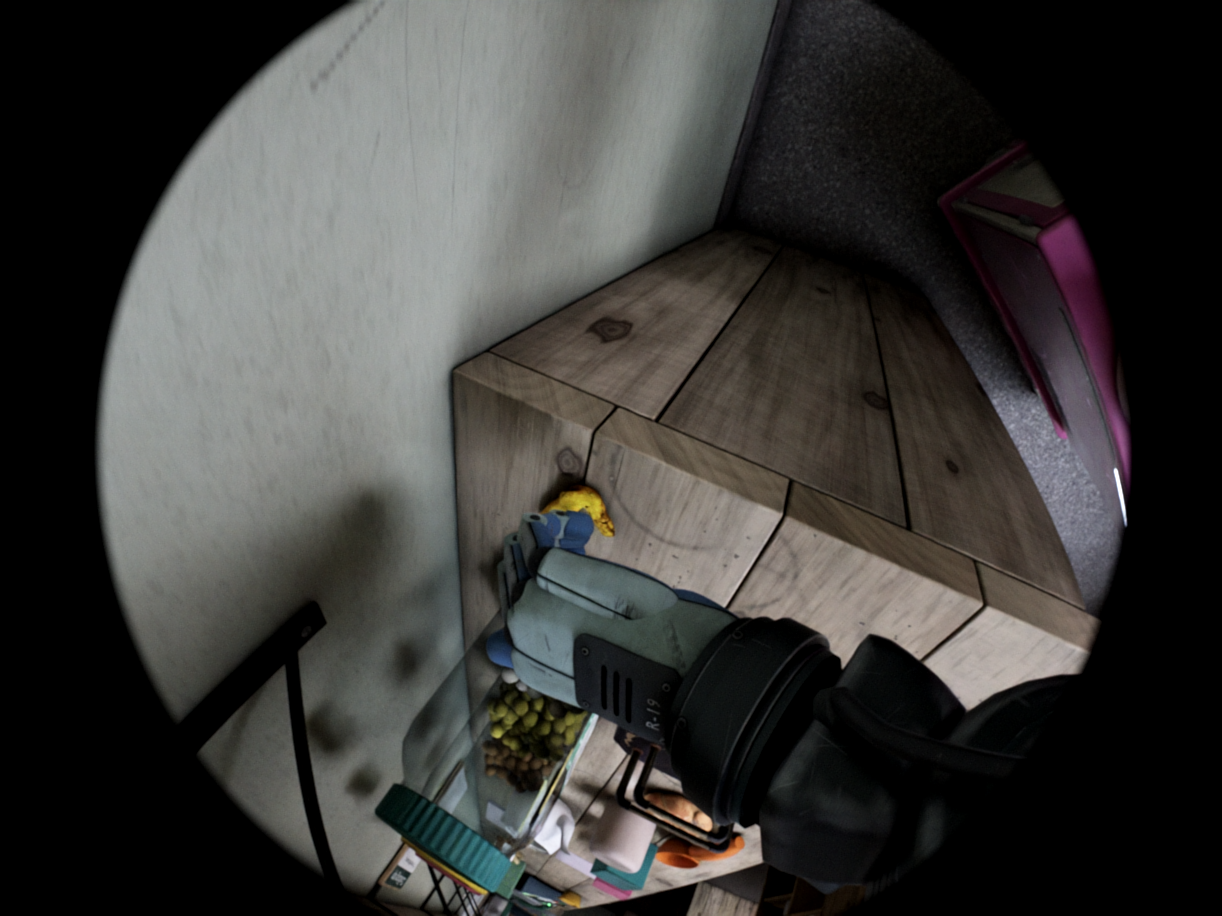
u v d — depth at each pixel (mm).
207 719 205
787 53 774
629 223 506
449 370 317
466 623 514
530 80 261
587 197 393
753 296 587
